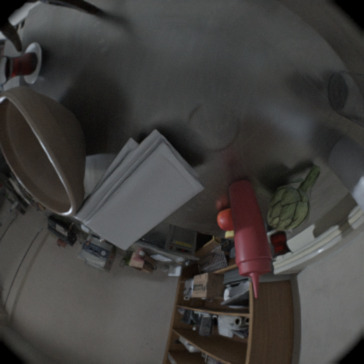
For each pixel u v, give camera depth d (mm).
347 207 307
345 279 258
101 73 149
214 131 198
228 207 310
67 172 138
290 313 455
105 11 70
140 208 216
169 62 138
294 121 156
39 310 625
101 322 994
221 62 128
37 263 1096
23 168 194
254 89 143
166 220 386
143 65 142
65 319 772
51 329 523
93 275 1447
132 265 1286
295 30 59
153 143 192
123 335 961
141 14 84
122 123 208
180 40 114
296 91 125
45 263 1178
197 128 200
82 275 1370
